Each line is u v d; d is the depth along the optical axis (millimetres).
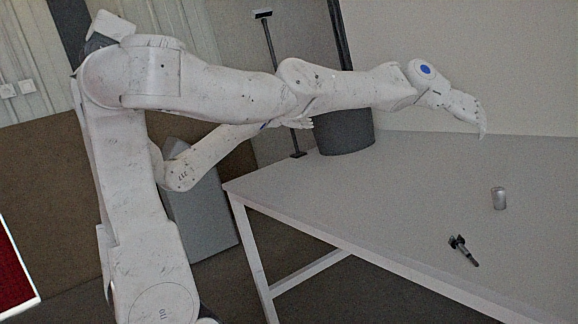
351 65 1947
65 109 2930
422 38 1561
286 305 2079
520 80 1300
